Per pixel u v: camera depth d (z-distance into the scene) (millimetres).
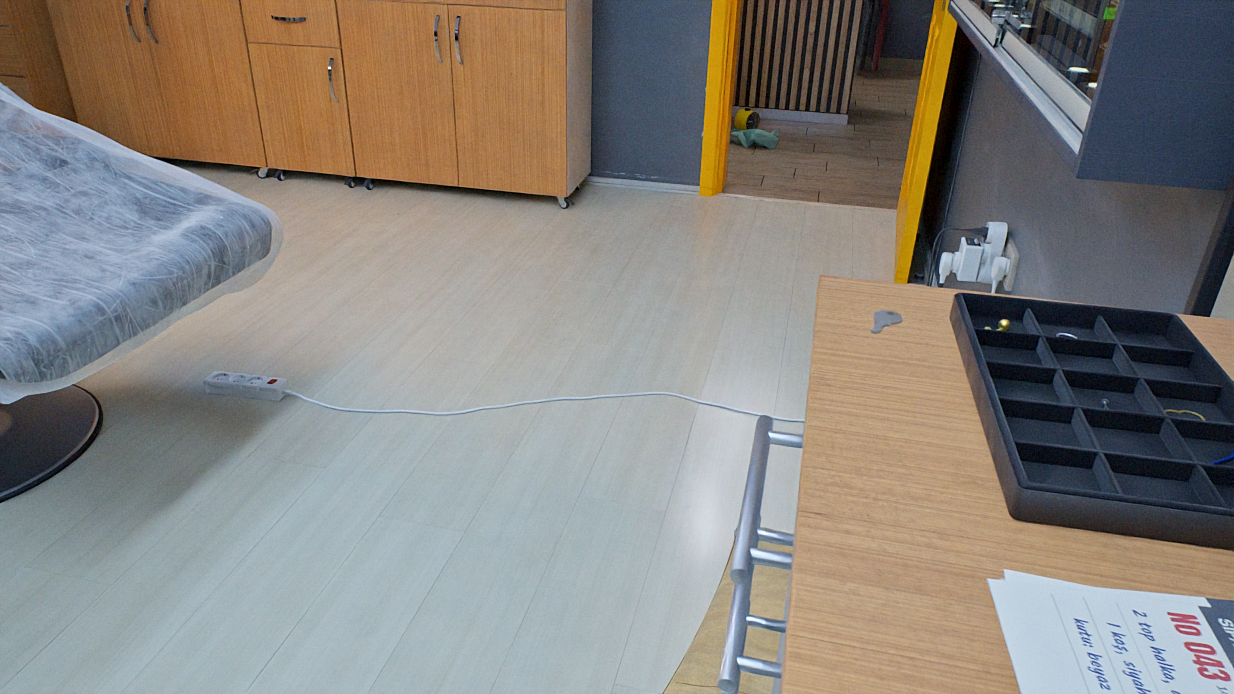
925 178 2751
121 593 1620
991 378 561
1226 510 418
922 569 409
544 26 3222
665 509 1871
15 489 1865
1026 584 400
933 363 588
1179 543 430
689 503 1891
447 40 3332
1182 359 578
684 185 3770
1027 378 556
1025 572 409
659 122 3681
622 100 3676
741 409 2235
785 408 2244
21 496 1863
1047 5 1703
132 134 3859
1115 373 571
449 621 1576
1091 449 471
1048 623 379
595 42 3595
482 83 3376
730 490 1935
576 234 3317
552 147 3425
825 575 404
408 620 1576
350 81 3501
